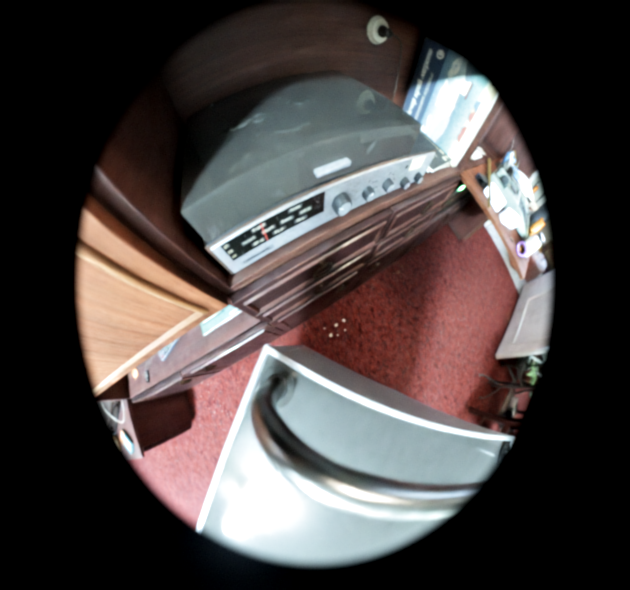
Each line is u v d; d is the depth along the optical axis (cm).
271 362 20.8
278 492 15.0
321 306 86.9
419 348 97.3
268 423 9.4
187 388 79.2
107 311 11.2
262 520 13.1
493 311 103.2
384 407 18.4
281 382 18.4
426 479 14.6
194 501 58.4
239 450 16.8
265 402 11.5
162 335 23.3
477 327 99.8
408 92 42.9
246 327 55.5
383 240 52.3
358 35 24.9
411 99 43.6
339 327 102.5
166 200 15.1
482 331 98.5
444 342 97.8
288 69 28.8
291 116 26.6
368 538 11.7
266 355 20.8
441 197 49.9
